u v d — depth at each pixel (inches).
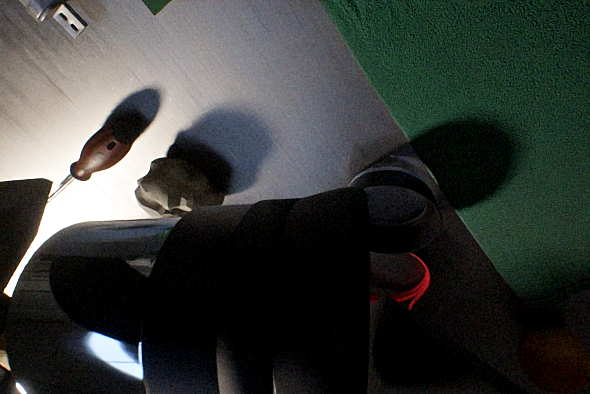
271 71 10.43
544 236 11.88
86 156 12.36
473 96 9.68
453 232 12.62
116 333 2.08
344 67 9.97
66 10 9.78
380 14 8.94
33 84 12.24
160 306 1.97
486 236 12.36
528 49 8.79
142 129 12.50
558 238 11.83
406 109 10.26
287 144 11.77
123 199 14.75
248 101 11.12
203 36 10.20
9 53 11.70
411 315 2.77
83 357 2.14
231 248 2.00
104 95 11.97
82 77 11.72
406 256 13.70
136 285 2.13
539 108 9.55
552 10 8.24
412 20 8.89
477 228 12.23
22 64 11.85
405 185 10.50
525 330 14.89
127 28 10.47
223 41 10.17
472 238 12.62
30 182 2.11
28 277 2.37
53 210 16.01
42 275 2.35
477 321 15.12
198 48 10.43
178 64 10.83
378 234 12.78
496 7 8.41
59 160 14.12
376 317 3.00
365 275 2.97
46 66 11.73
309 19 9.42
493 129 10.11
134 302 2.09
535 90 9.31
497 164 10.70
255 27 9.79
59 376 2.22
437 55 9.25
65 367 2.19
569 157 10.18
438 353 2.40
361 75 10.02
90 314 2.15
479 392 2.13
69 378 2.20
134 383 2.07
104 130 11.88
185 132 12.24
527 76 9.15
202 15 9.86
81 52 11.20
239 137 11.95
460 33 8.86
